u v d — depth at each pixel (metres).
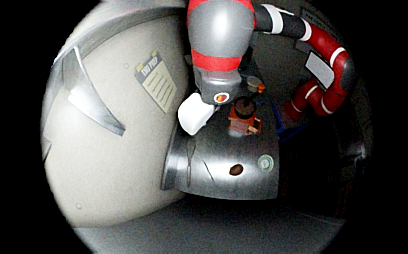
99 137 0.135
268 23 0.099
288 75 0.923
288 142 1.268
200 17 0.055
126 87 0.202
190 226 0.244
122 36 0.108
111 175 0.159
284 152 1.221
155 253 0.067
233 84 0.124
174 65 0.432
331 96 0.138
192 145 0.559
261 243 0.121
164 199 0.409
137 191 0.247
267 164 0.439
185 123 0.202
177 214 0.323
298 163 1.085
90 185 0.082
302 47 0.453
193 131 0.211
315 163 0.970
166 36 0.291
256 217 0.321
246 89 0.681
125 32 0.108
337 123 0.587
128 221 0.140
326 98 0.181
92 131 0.114
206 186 0.453
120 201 0.162
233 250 0.115
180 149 0.560
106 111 0.102
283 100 0.703
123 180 0.198
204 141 0.559
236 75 0.127
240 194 0.409
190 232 0.204
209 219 0.324
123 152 0.214
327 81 0.202
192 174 0.490
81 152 0.078
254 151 0.490
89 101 0.072
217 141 0.547
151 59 0.262
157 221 0.218
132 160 0.248
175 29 0.328
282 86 1.138
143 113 0.294
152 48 0.249
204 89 0.138
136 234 0.105
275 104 0.698
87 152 0.096
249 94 0.656
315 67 0.246
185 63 0.547
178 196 0.576
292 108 0.591
